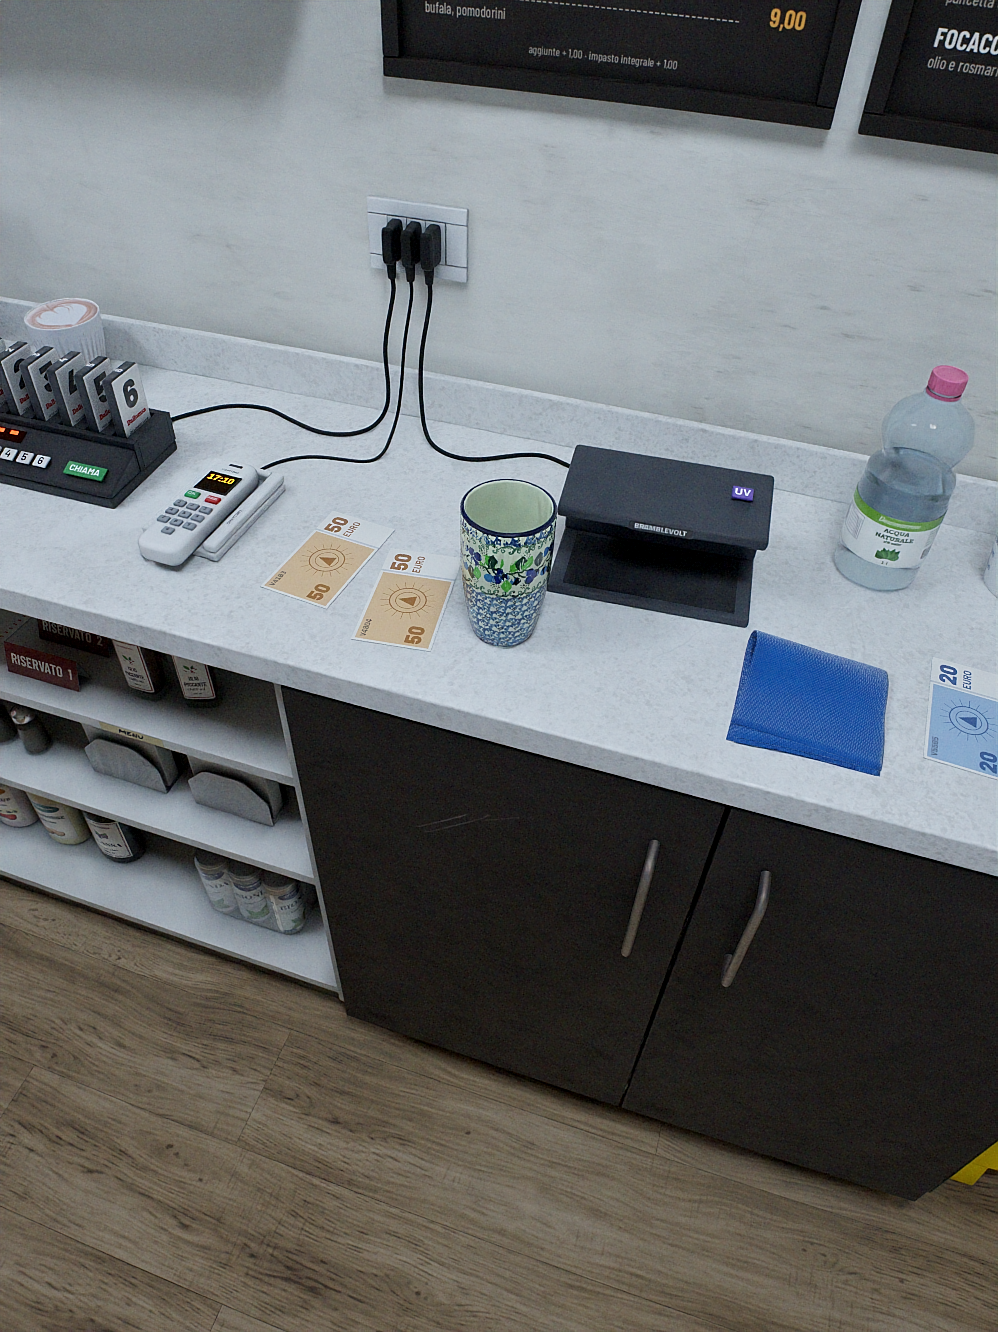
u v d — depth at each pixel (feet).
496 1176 4.467
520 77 2.842
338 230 3.441
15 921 5.347
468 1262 4.201
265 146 3.304
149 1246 4.202
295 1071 4.798
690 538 2.845
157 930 5.262
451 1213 4.345
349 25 2.939
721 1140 4.607
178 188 3.523
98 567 3.067
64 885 5.093
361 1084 4.761
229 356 3.862
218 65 3.154
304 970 4.788
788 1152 4.094
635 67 2.753
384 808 3.182
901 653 2.876
